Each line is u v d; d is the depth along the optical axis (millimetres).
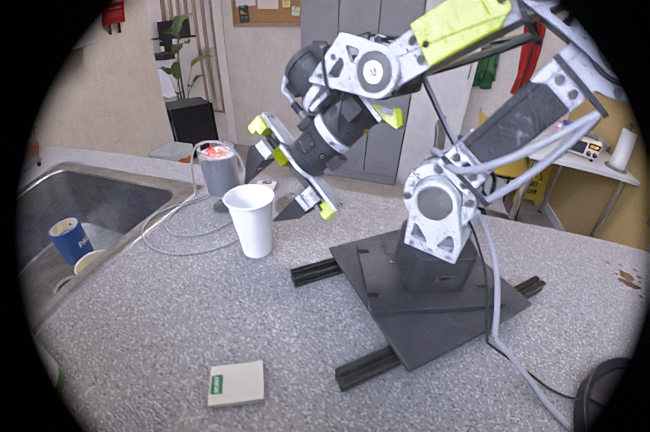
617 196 1390
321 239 475
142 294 362
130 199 639
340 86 277
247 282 391
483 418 259
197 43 3762
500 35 219
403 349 293
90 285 366
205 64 4737
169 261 416
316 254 444
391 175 2504
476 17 188
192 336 319
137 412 235
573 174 2014
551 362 306
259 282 392
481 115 1784
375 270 372
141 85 1852
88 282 367
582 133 181
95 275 378
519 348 322
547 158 203
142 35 1725
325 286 392
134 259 414
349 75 266
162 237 460
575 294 394
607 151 1610
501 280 378
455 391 282
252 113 2992
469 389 283
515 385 285
